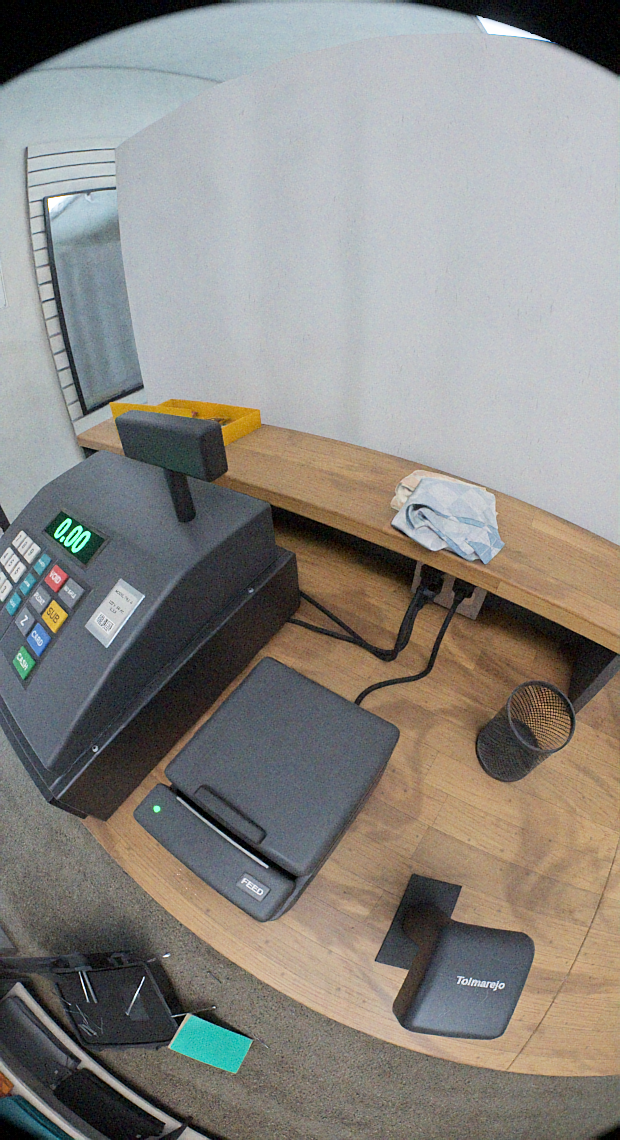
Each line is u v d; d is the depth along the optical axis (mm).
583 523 456
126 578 341
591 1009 148
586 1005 155
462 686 459
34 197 466
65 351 1012
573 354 319
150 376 757
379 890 301
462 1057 149
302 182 305
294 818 241
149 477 456
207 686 420
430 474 456
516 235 247
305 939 267
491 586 380
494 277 304
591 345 297
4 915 729
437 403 479
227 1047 520
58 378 1061
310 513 468
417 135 189
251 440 587
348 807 247
